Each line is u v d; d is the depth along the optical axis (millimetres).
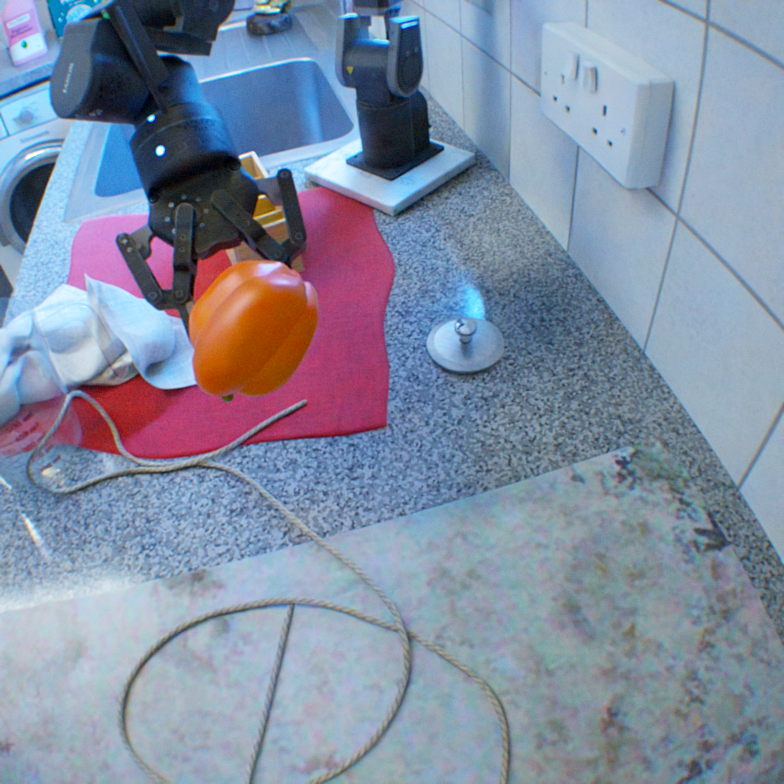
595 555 399
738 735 298
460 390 512
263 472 476
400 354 547
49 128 1618
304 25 1276
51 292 671
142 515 458
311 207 724
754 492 398
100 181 874
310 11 1354
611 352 524
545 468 453
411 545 420
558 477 444
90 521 457
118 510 462
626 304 530
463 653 365
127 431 515
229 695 358
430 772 317
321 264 645
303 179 773
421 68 659
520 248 634
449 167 727
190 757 331
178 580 416
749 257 351
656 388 492
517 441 472
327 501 453
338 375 536
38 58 1529
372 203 701
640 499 423
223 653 378
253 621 392
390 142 701
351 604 395
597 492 432
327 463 476
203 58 1201
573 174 559
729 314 388
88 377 539
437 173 719
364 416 503
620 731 318
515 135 663
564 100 472
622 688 336
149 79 370
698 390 449
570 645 360
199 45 428
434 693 350
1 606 408
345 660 369
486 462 462
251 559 423
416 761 322
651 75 373
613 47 414
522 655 360
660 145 403
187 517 453
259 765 326
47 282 687
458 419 492
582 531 413
